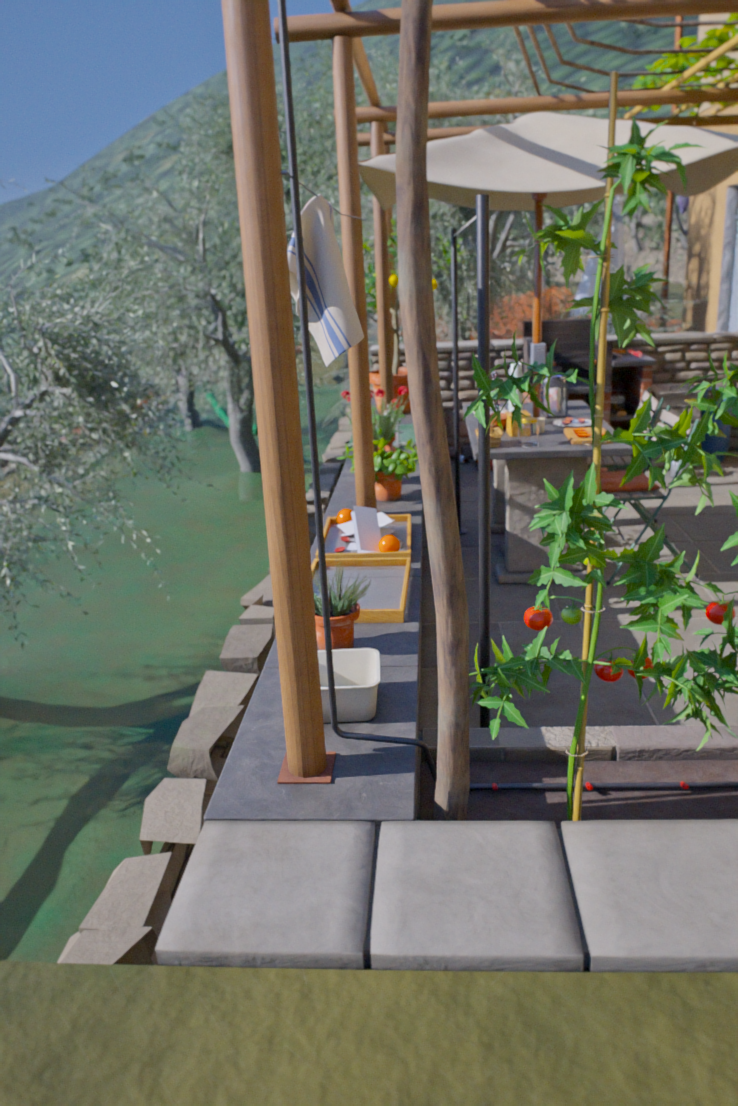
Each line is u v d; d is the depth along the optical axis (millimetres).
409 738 1906
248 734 2023
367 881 1526
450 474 1491
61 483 6464
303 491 1639
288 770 1861
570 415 4659
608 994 1306
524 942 1369
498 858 1564
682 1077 1163
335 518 3546
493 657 3528
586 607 1719
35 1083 1202
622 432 1610
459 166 3519
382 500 3903
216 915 1459
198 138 10058
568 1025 1256
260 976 1375
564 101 4846
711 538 4807
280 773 1851
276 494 1613
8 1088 1195
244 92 1374
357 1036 1257
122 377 5934
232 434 12708
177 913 1469
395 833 1650
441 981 1348
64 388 5888
